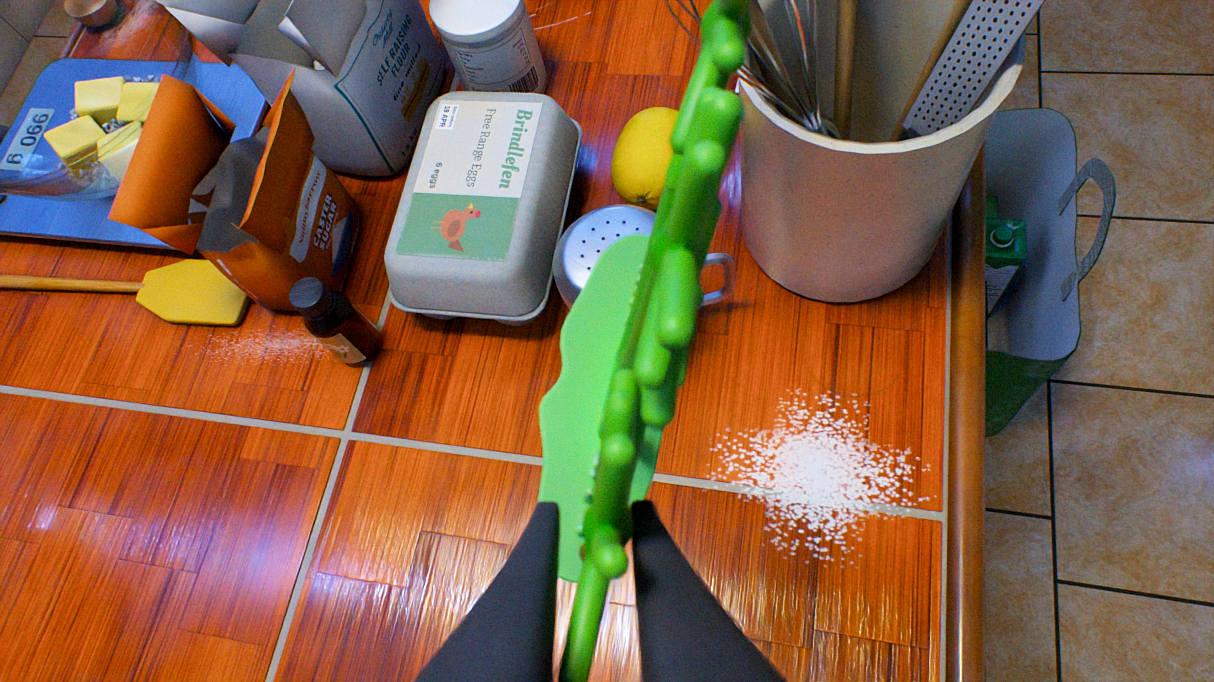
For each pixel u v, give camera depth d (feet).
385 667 1.510
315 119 1.789
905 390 1.564
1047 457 4.306
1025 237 4.034
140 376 1.859
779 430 1.572
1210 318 4.466
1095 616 3.975
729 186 1.814
